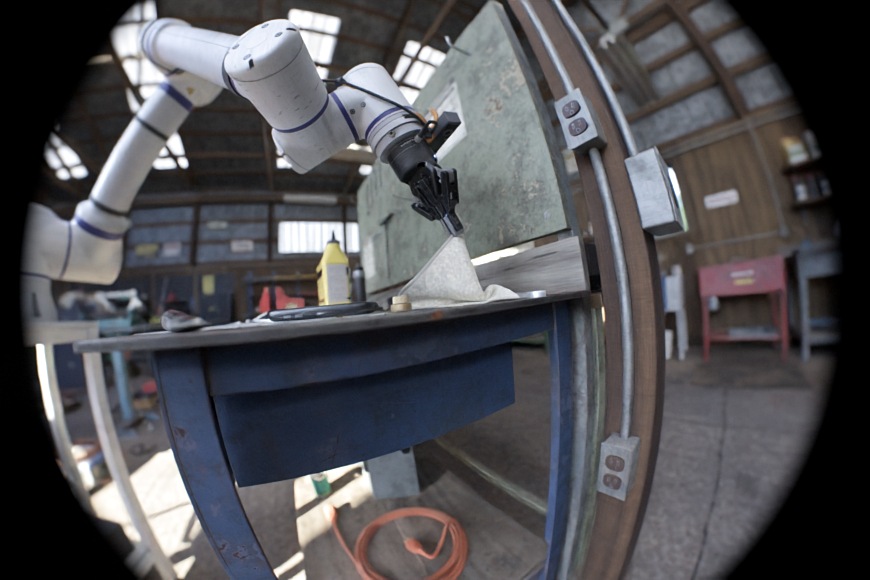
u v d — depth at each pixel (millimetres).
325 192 7153
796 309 1029
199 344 135
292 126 281
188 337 132
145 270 4209
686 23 1286
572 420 413
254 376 188
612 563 282
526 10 371
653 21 1662
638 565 360
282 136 308
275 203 6344
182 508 605
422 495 684
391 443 302
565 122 346
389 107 330
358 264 1268
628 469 274
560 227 452
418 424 325
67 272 275
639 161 281
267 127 4582
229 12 2124
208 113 3597
